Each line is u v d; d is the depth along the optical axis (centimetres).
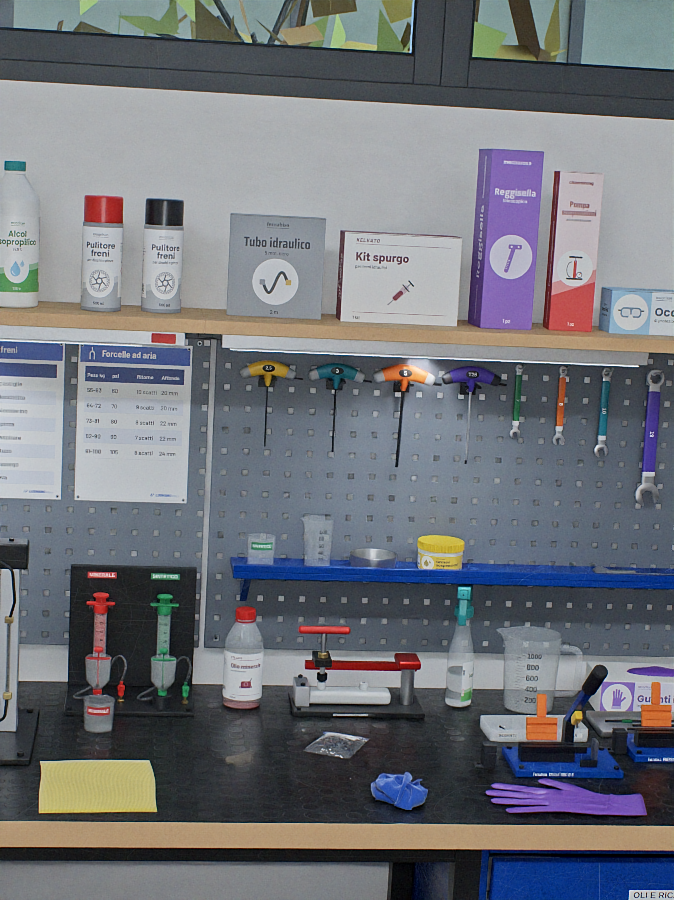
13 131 284.1
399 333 274.2
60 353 289.0
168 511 296.1
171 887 310.5
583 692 262.9
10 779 251.8
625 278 300.4
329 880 313.8
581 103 304.2
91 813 240.4
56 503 293.6
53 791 247.5
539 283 298.8
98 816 239.5
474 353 278.7
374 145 291.3
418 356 278.3
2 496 292.1
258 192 290.5
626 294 286.1
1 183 271.4
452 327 281.5
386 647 304.9
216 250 291.3
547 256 298.1
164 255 276.3
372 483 299.4
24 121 284.0
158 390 292.0
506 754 271.4
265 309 281.6
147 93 285.5
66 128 285.0
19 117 283.8
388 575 291.0
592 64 305.1
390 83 299.7
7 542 264.5
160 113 286.3
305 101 288.7
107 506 294.7
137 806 243.5
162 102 286.0
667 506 306.4
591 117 294.8
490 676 310.4
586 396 301.1
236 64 297.4
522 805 252.5
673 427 303.9
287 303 281.7
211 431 296.7
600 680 256.3
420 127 291.7
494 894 248.9
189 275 291.6
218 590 299.5
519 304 283.4
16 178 271.2
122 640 295.2
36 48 293.1
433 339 275.0
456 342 275.5
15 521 293.3
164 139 287.1
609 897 251.1
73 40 293.6
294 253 280.3
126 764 260.2
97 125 285.5
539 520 304.1
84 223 273.9
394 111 290.7
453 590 304.5
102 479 293.6
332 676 307.0
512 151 278.6
